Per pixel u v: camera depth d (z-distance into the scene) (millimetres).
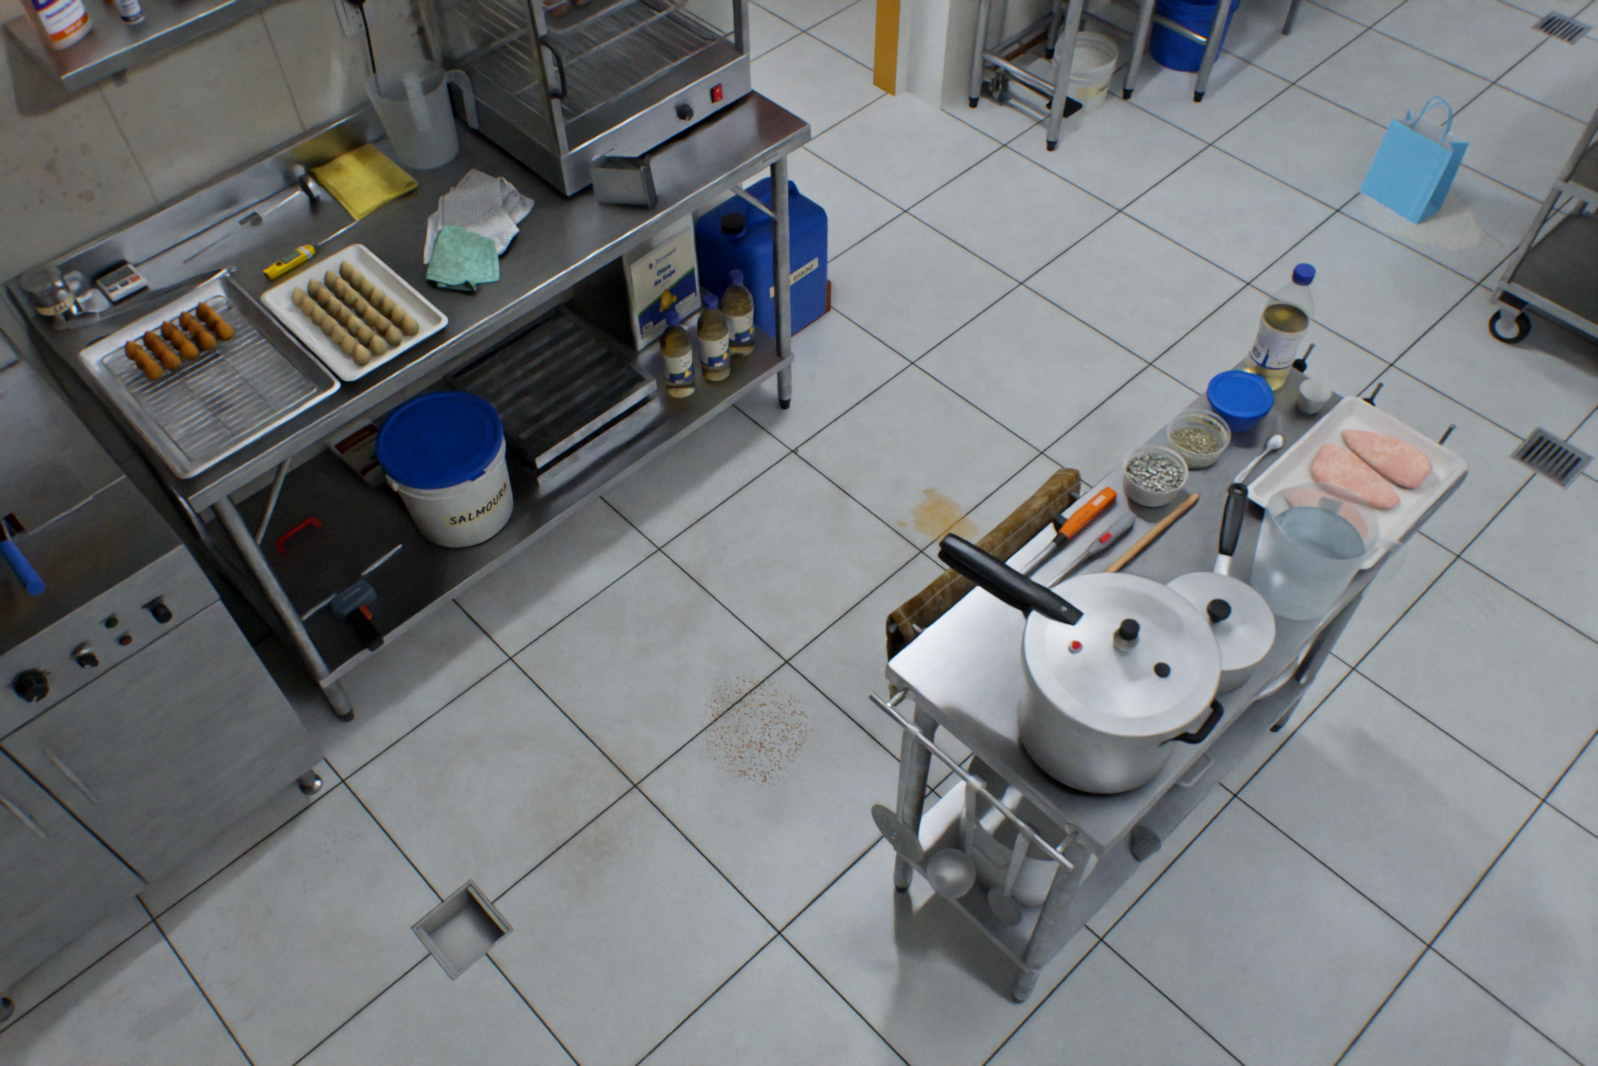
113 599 2060
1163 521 2077
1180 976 2534
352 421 3217
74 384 2626
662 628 3045
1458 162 3700
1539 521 3163
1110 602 1730
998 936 2367
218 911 2663
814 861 2694
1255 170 3981
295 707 2944
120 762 2287
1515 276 3387
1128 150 4054
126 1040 2513
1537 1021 2466
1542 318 3572
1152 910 2613
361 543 2956
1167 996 2512
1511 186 3905
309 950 2610
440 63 2780
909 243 3823
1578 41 4335
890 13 4042
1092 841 1782
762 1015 2510
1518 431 3334
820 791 2786
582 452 3085
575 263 2499
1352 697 2889
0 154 2264
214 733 2415
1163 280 3702
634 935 2610
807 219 3357
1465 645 2961
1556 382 3431
